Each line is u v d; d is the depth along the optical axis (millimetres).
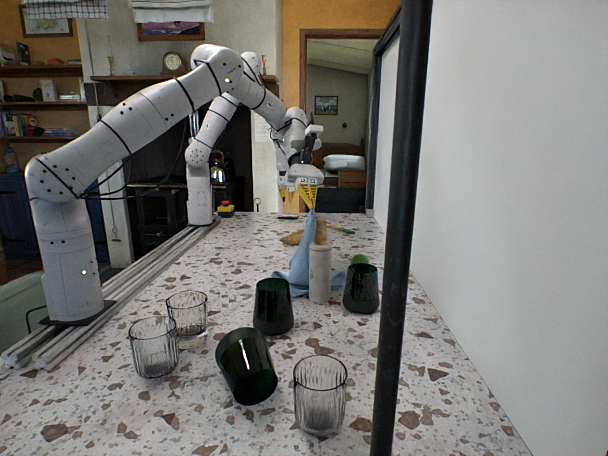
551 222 415
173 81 708
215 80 752
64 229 637
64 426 474
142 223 2735
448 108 761
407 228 225
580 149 369
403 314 244
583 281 362
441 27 810
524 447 450
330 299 868
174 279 976
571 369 376
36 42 2956
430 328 739
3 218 3063
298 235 1290
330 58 5733
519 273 481
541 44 437
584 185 363
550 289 415
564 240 392
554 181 411
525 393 459
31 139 3164
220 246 1274
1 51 2840
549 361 413
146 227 2743
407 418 499
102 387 552
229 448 447
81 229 661
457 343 685
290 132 997
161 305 825
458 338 686
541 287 432
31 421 481
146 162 3182
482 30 601
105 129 644
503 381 515
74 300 673
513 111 502
